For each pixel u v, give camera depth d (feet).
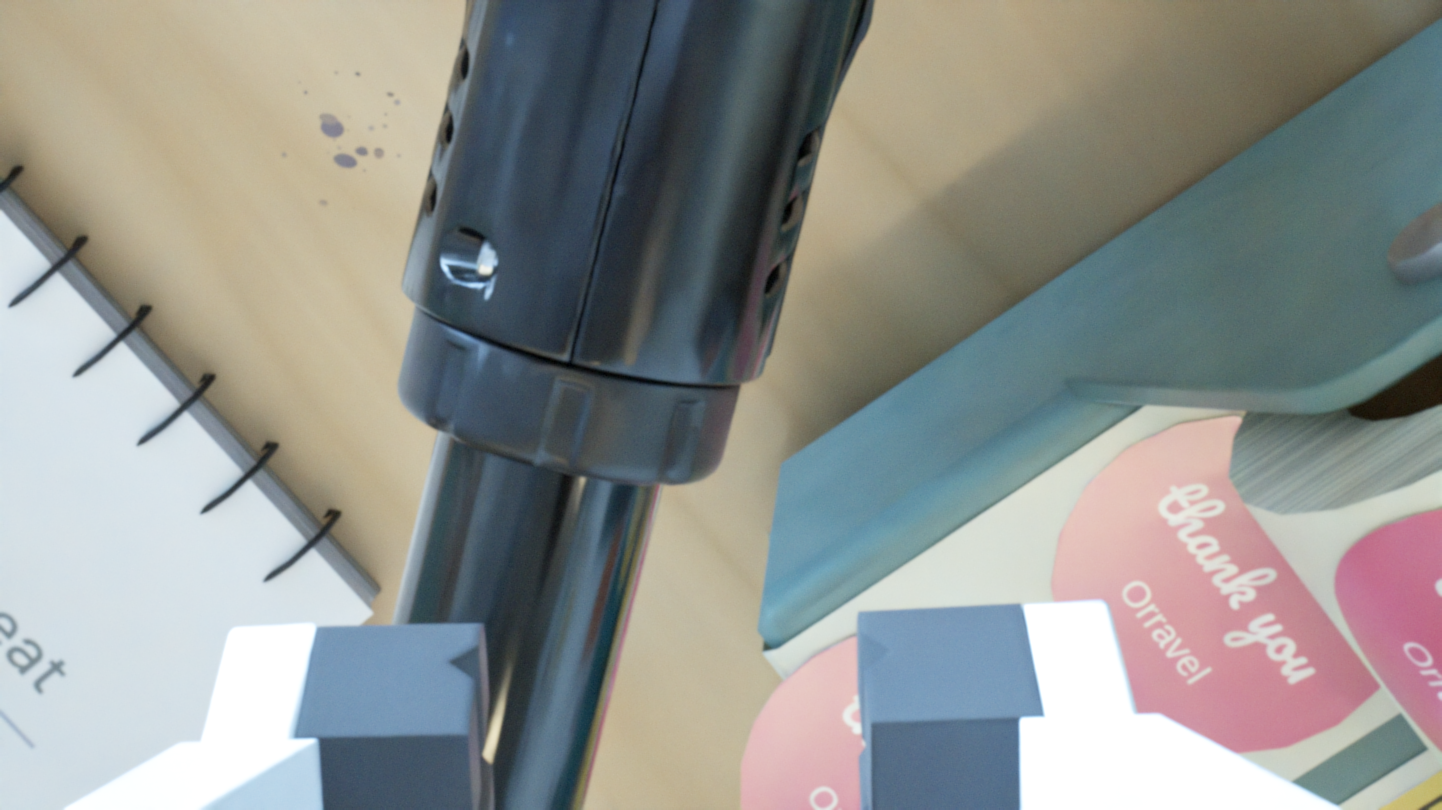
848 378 1.692
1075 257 1.670
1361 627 1.330
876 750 0.680
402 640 0.716
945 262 1.674
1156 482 1.510
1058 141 1.657
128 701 1.727
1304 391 1.333
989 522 1.520
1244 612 1.521
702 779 1.747
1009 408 1.541
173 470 1.697
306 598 1.708
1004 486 1.517
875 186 1.668
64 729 1.733
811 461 1.654
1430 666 1.313
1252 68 1.642
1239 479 1.374
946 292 1.678
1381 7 1.631
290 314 1.703
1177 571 1.519
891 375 1.690
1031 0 1.641
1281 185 1.557
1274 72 1.642
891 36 1.650
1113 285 1.589
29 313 1.683
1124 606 1.524
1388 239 1.402
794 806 1.555
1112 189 1.660
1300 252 1.452
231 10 1.669
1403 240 1.356
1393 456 1.302
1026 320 1.625
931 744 0.680
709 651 1.730
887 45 1.651
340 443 1.717
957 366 1.633
